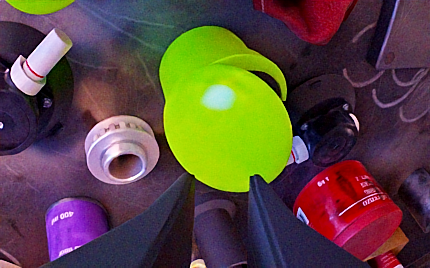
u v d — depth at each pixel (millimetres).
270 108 221
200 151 242
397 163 543
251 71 260
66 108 296
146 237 59
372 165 513
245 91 222
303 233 60
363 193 426
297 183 467
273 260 53
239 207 455
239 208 456
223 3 296
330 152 372
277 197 77
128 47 291
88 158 311
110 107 316
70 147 325
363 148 478
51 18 257
